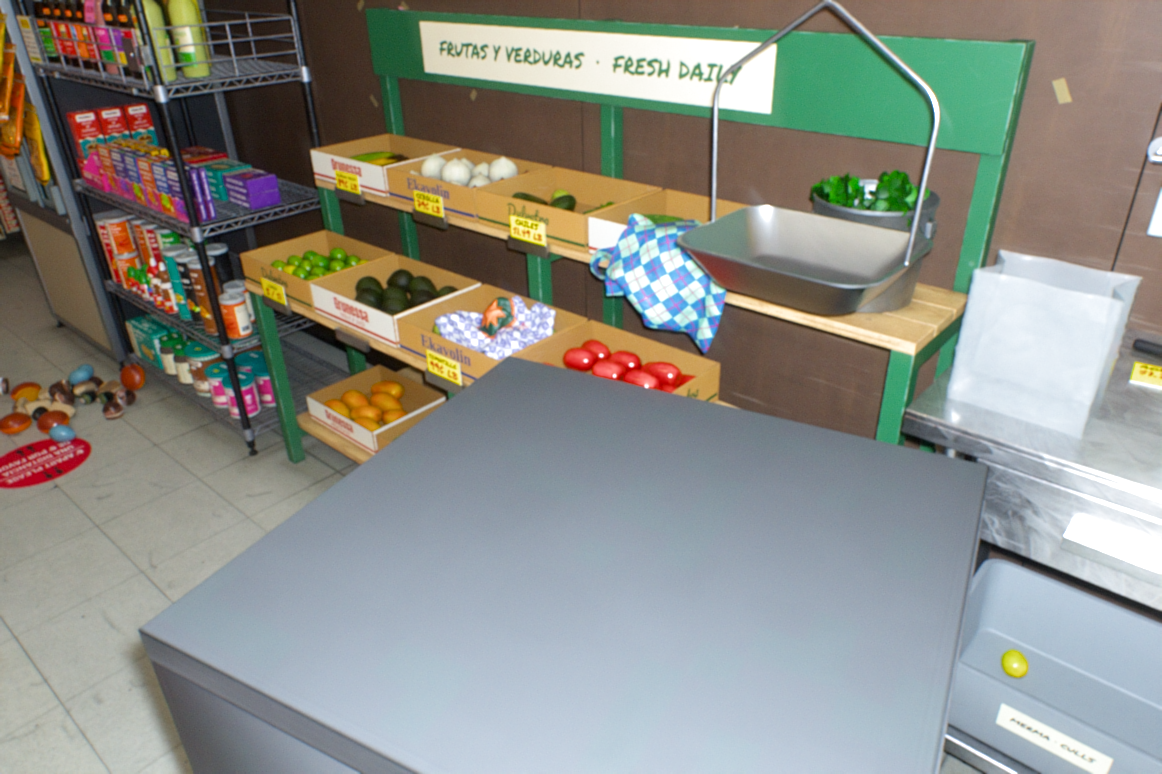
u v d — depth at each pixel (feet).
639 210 6.077
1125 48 4.198
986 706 4.440
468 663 2.251
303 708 2.129
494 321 6.055
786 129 5.601
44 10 8.127
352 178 7.428
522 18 6.524
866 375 5.899
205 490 8.224
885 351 5.729
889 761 1.958
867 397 5.961
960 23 4.656
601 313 7.474
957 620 2.355
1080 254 4.688
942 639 2.292
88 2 7.403
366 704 2.136
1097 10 4.216
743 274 4.050
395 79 8.105
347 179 7.489
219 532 7.627
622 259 5.395
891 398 4.677
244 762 2.451
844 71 4.988
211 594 2.512
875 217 4.512
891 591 2.464
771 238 4.693
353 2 8.169
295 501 8.030
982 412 3.861
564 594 2.481
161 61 6.920
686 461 3.099
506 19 6.640
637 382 5.238
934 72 4.653
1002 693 4.327
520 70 6.743
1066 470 3.505
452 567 2.599
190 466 8.612
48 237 10.540
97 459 8.767
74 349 11.212
